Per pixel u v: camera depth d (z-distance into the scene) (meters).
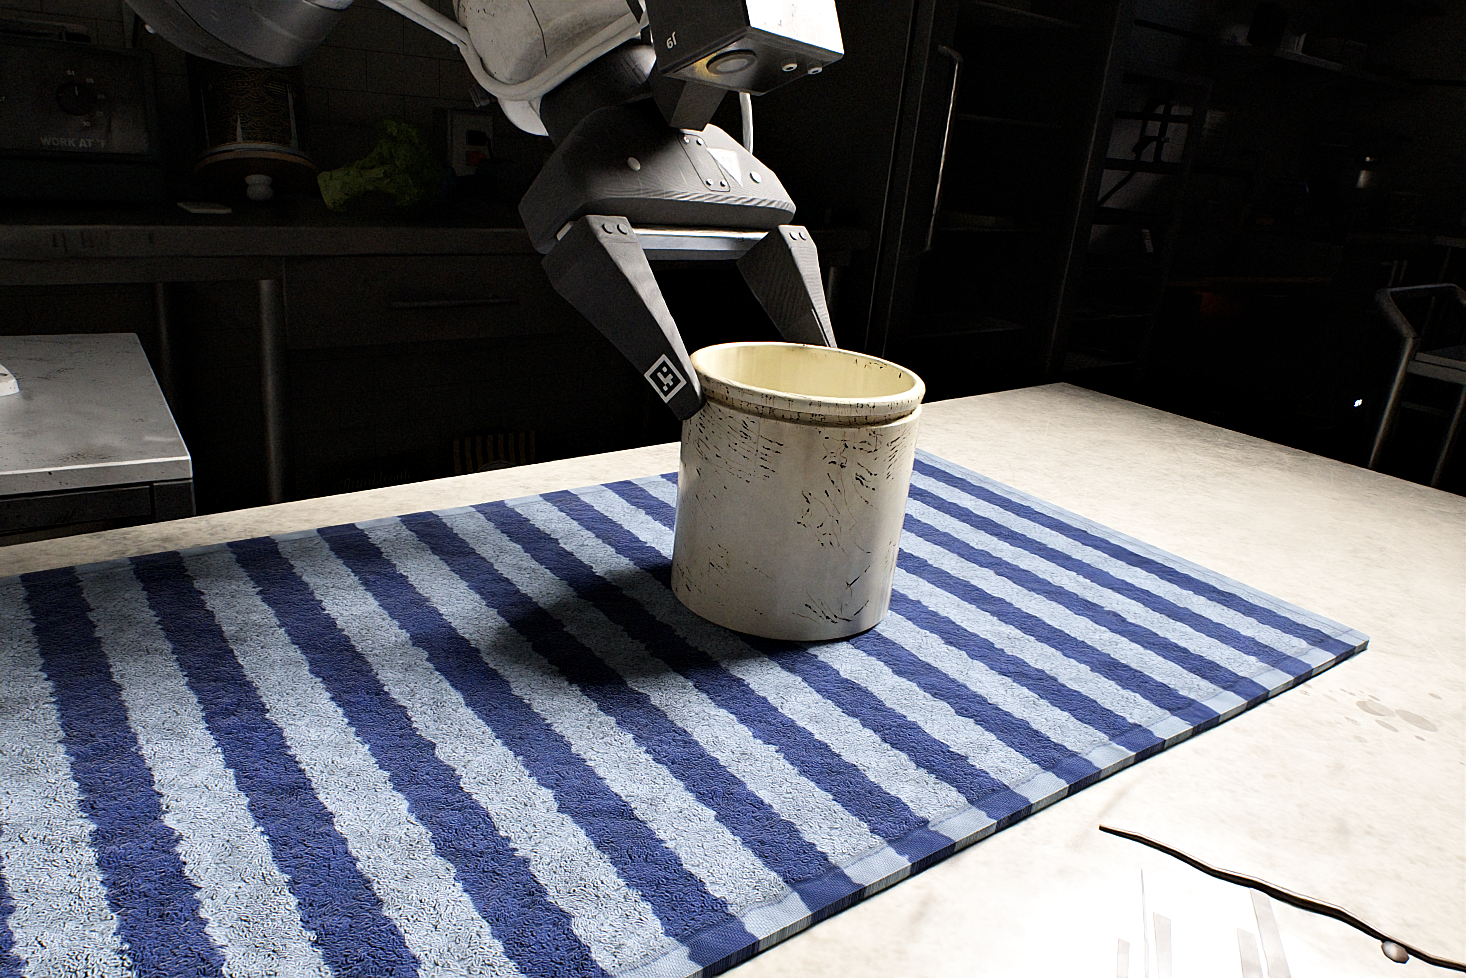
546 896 0.270
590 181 0.390
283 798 0.297
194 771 0.305
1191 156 2.832
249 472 2.141
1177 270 4.131
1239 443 0.791
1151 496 0.649
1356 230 3.921
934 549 0.521
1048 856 0.312
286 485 1.514
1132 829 0.329
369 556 0.451
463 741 0.331
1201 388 3.280
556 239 0.404
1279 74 4.405
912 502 0.583
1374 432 1.599
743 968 0.260
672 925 0.265
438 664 0.373
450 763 0.319
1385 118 4.894
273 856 0.274
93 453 0.677
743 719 0.358
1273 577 0.541
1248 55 3.857
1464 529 0.647
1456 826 0.347
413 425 2.345
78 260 1.259
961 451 0.701
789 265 0.479
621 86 0.431
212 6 0.403
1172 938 0.285
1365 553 0.589
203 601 0.400
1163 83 2.859
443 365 2.345
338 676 0.360
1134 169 2.687
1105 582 0.501
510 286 1.639
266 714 0.335
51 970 0.234
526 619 0.411
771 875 0.286
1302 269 3.781
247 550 0.444
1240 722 0.398
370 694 0.351
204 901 0.258
